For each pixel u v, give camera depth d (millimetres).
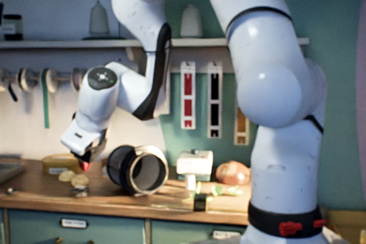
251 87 604
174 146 1552
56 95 1616
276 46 630
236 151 1509
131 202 1162
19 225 1220
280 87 586
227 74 1478
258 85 597
